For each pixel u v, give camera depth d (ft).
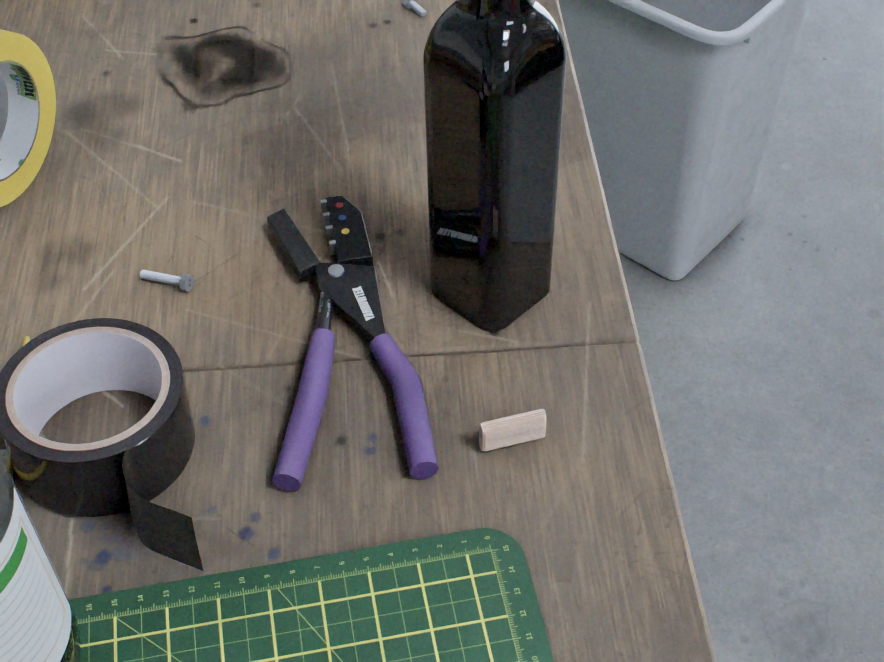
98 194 2.717
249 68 3.018
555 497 2.175
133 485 2.109
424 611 2.015
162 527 2.026
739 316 6.446
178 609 2.021
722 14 6.347
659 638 1.991
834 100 7.648
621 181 6.364
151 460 2.108
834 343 6.316
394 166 2.772
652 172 6.161
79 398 2.333
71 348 2.230
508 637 1.983
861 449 5.868
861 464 5.810
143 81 2.989
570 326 2.445
